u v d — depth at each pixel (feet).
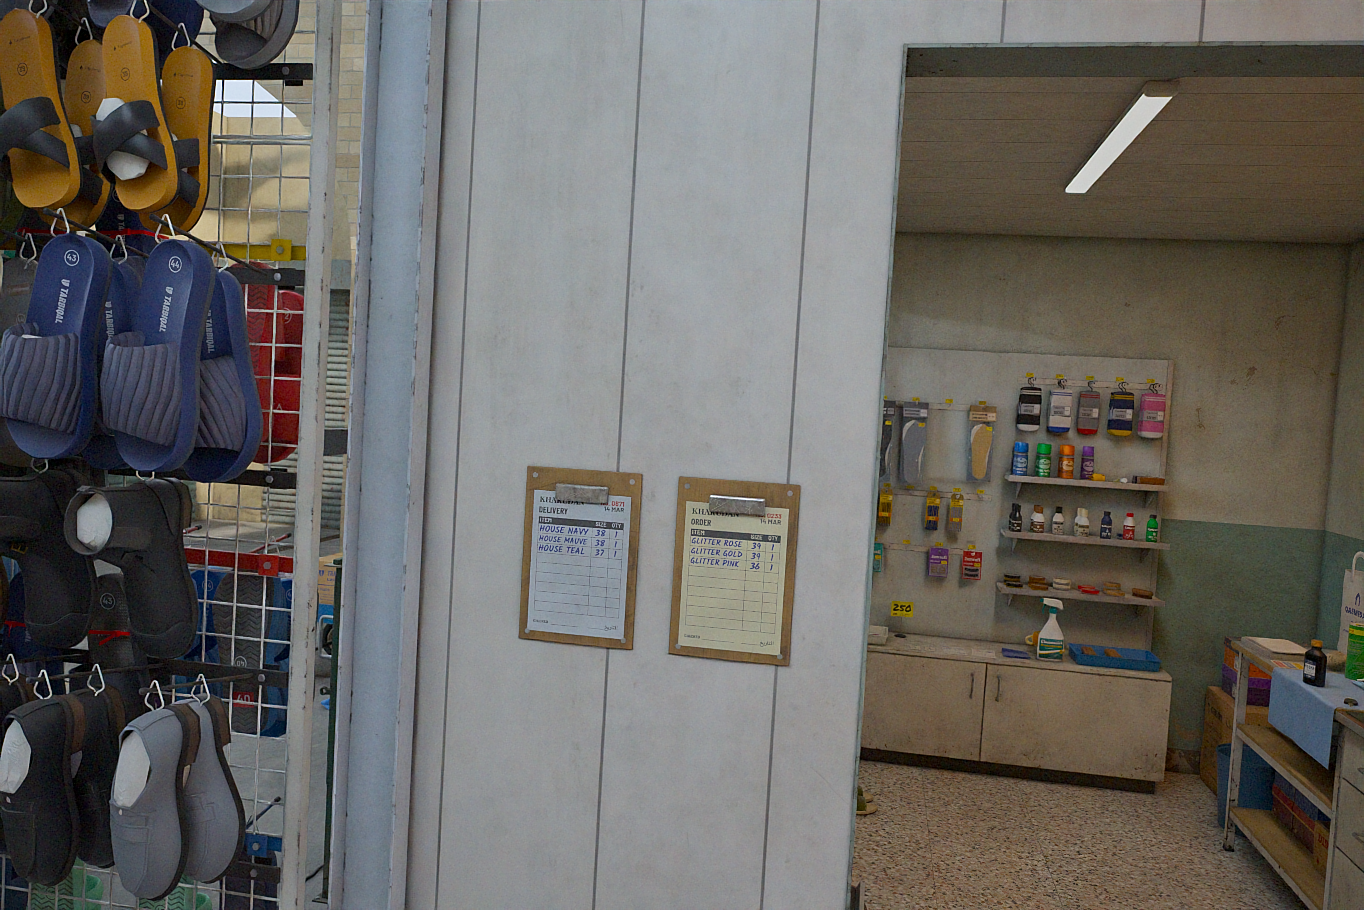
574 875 5.110
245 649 5.284
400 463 5.077
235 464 4.646
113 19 4.443
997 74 4.952
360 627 5.148
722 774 4.953
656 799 5.018
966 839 12.548
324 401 5.083
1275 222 13.613
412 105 5.000
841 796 4.850
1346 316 14.732
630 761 5.036
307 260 5.034
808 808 4.881
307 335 5.015
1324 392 14.914
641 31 4.898
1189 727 15.415
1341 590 14.313
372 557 5.123
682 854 5.004
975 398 15.750
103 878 10.343
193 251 4.262
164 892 4.529
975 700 14.703
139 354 4.139
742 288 4.852
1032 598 15.698
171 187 4.395
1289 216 13.196
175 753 4.385
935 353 15.836
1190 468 15.285
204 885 10.320
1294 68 4.640
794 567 4.838
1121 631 15.477
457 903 5.231
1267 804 12.978
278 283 5.032
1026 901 11.012
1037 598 15.685
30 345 4.166
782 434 4.842
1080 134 10.046
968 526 15.836
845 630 4.820
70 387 4.303
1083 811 13.685
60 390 4.266
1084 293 15.473
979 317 15.766
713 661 4.941
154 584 4.638
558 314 5.023
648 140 4.910
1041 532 15.154
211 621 5.782
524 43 5.007
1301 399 14.973
